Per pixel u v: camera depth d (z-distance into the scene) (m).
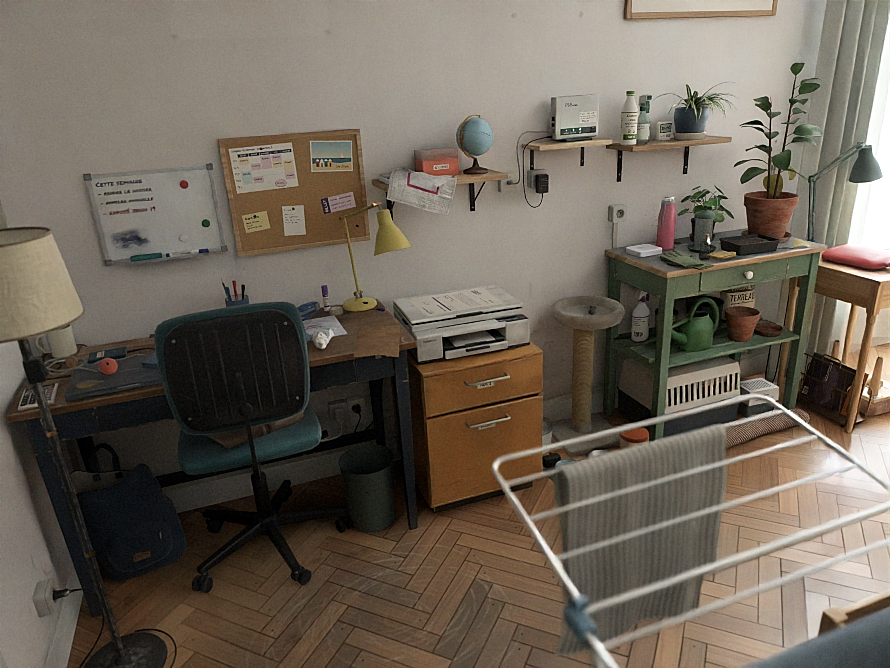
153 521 2.106
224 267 2.274
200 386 1.767
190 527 2.409
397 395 2.120
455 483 2.341
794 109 2.621
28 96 1.918
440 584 2.068
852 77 2.791
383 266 2.478
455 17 2.271
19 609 1.624
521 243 2.654
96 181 2.042
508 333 2.286
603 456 0.945
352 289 2.465
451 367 2.188
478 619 1.925
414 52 2.261
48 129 1.962
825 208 2.945
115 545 2.046
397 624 1.923
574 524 0.947
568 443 0.973
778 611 1.895
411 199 2.206
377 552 2.226
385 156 2.344
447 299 2.410
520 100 2.453
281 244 2.304
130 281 2.182
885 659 0.686
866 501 2.348
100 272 2.141
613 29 2.490
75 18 1.896
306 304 2.314
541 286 2.755
